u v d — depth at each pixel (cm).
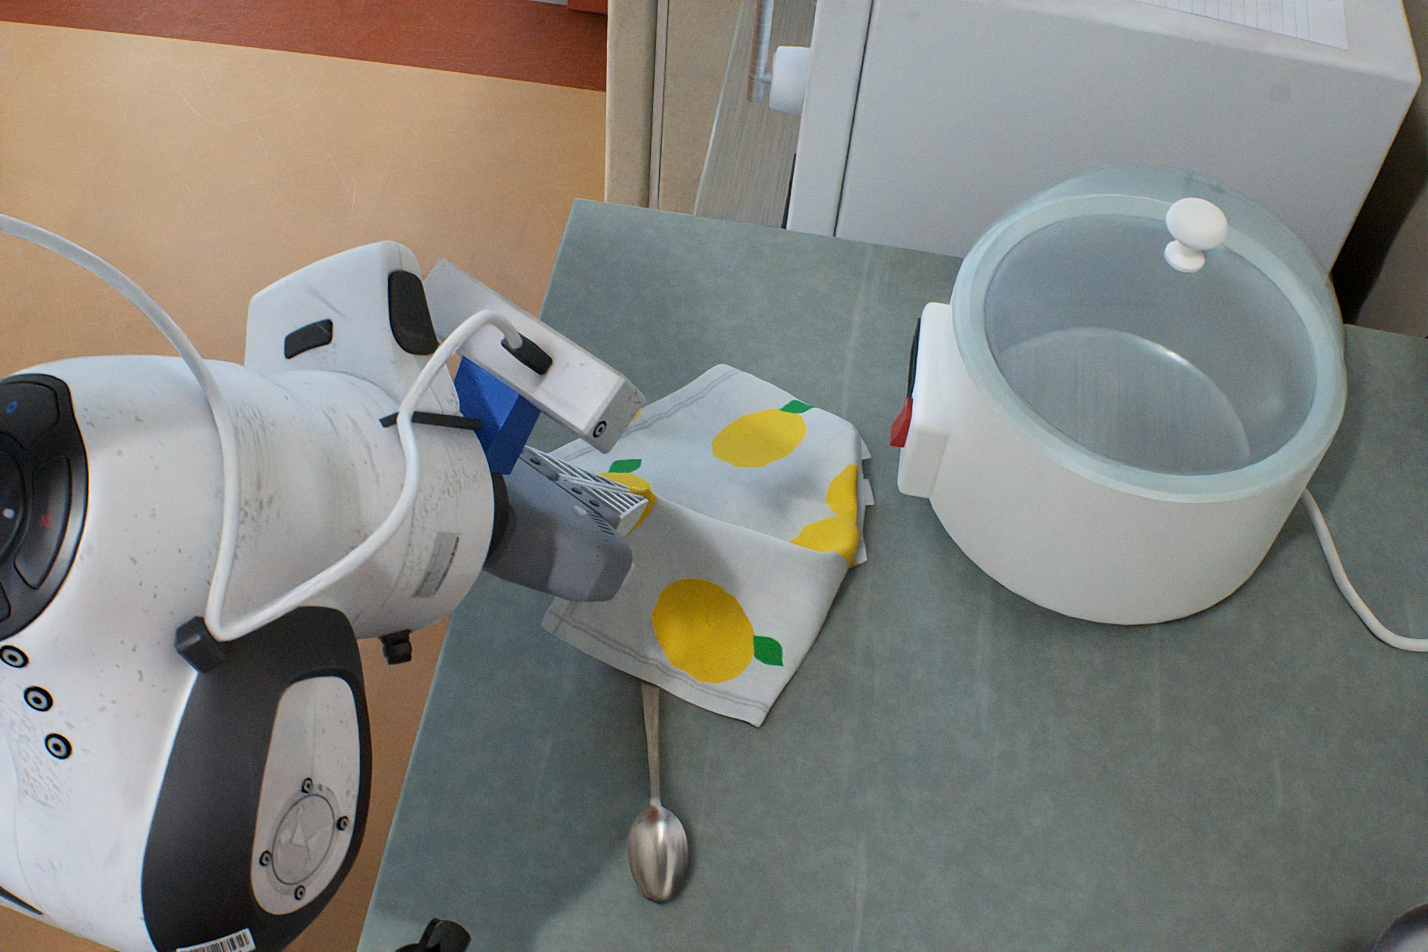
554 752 69.3
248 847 41.9
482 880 65.6
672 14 160.7
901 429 73.9
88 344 193.0
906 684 72.4
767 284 86.7
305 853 44.5
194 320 196.2
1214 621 75.3
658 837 66.9
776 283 86.8
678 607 72.3
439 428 51.6
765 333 84.5
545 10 236.7
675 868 66.0
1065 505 67.3
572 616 70.9
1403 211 111.9
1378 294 115.2
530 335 55.4
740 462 78.0
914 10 87.0
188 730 41.4
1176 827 68.7
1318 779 70.4
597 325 84.2
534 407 56.5
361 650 169.8
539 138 219.4
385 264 52.8
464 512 51.5
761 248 88.3
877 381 83.0
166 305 197.4
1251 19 86.2
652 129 175.0
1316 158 90.2
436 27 233.0
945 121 92.9
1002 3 85.7
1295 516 79.4
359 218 208.3
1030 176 95.1
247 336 55.0
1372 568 77.7
